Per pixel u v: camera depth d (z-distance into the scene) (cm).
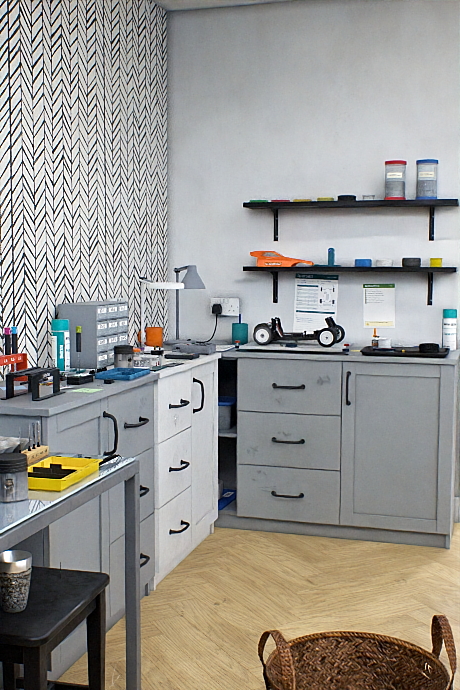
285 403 387.4
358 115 411.0
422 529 375.1
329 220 419.2
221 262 436.4
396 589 328.5
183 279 406.6
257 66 422.6
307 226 422.5
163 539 328.5
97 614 213.6
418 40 400.4
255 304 433.3
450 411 367.4
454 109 398.6
